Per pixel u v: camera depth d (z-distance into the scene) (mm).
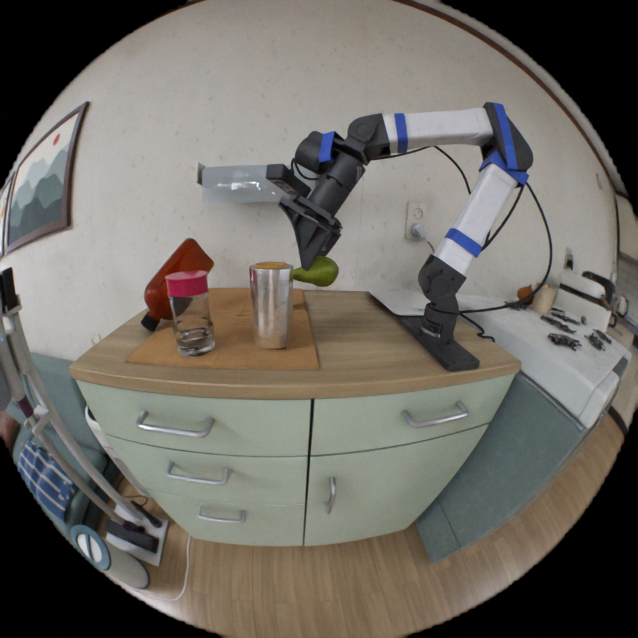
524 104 477
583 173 593
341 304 583
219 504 389
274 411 291
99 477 411
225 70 428
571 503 350
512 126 197
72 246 547
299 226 361
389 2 274
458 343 373
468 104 513
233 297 583
